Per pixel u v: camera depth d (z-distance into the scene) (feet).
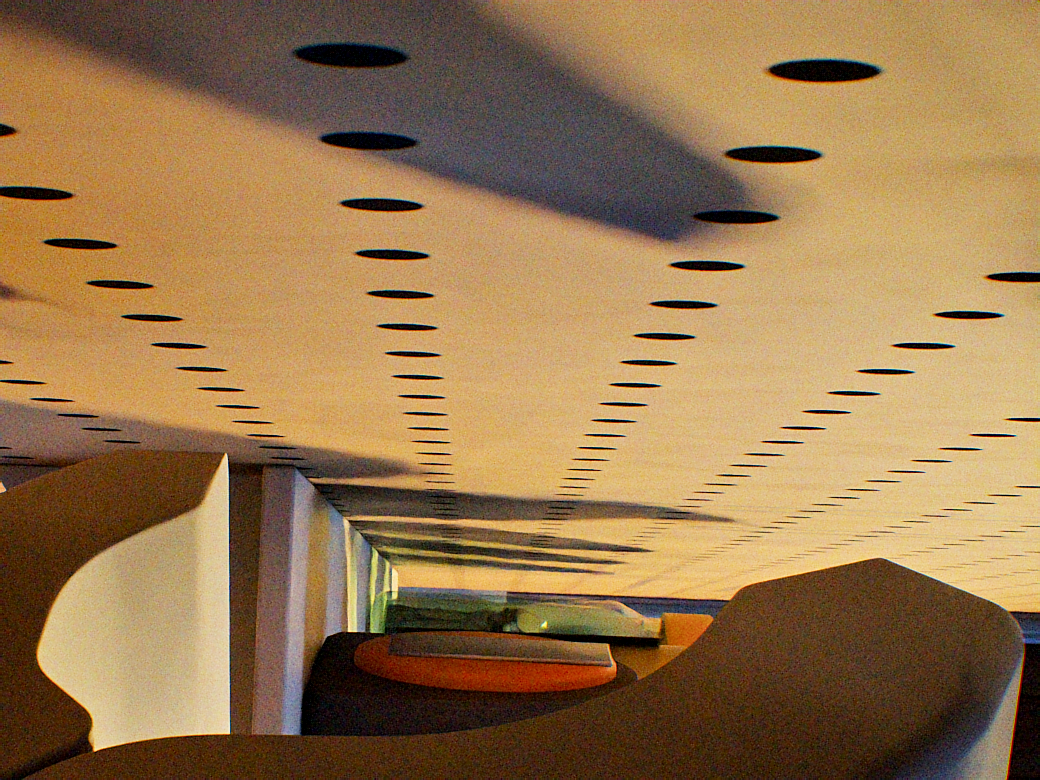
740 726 0.752
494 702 1.770
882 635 0.835
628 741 0.741
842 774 0.730
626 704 0.759
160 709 0.911
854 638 0.827
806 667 0.795
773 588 0.861
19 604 0.806
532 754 0.734
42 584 0.819
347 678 1.811
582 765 0.729
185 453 0.977
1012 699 0.872
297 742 0.737
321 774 0.723
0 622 0.795
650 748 0.738
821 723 0.758
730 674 0.783
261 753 0.732
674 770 0.728
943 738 0.769
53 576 0.825
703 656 0.793
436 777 0.723
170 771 0.723
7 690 0.760
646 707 0.758
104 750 0.732
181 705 0.924
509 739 0.740
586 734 0.743
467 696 1.773
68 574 0.828
